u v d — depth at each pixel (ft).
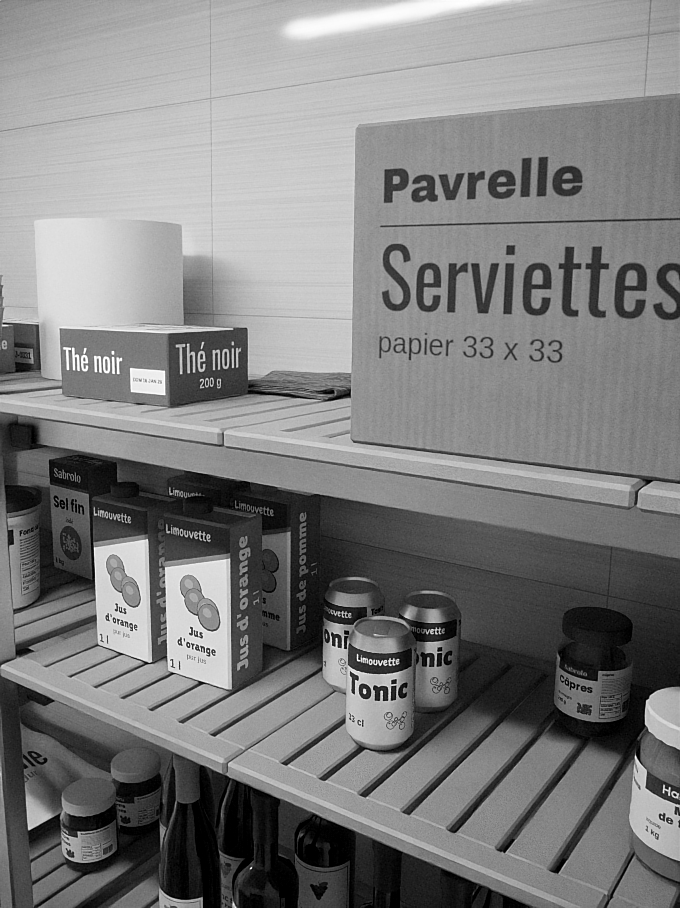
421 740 2.717
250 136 3.794
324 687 3.058
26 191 4.719
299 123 3.638
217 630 2.987
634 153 1.727
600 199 1.776
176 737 2.694
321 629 3.579
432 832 2.238
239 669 3.035
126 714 2.833
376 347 2.116
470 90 3.187
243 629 3.030
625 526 1.930
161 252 3.550
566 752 2.643
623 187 1.748
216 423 2.481
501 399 1.961
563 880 2.057
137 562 3.162
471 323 1.972
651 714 2.058
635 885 2.044
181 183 4.064
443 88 3.246
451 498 2.173
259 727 2.770
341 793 2.408
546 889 2.025
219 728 2.771
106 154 4.322
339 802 2.365
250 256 3.893
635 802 2.111
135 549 3.158
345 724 2.799
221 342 3.008
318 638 3.486
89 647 3.379
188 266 4.116
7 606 3.206
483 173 1.903
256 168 3.801
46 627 3.548
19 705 3.325
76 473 4.073
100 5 4.197
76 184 4.480
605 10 2.874
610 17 2.868
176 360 2.813
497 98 3.133
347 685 2.654
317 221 3.659
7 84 4.682
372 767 2.547
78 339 2.968
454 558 3.521
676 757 2.073
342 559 3.848
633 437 1.814
